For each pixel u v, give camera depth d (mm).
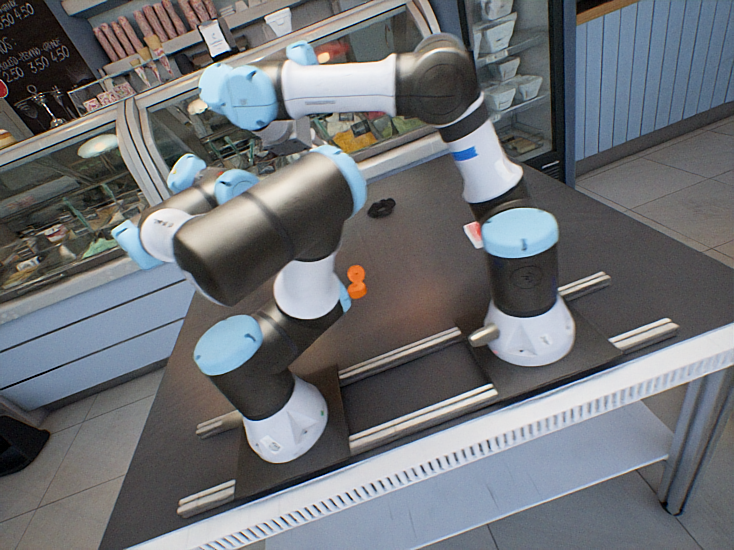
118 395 2092
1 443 1821
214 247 275
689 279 602
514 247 444
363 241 1048
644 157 2314
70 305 1771
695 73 2165
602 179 2268
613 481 1043
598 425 948
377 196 1268
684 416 748
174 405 755
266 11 3152
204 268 272
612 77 2083
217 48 1663
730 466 988
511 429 505
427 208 1083
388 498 970
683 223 1753
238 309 972
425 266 860
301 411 536
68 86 2979
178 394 779
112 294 1782
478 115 483
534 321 507
